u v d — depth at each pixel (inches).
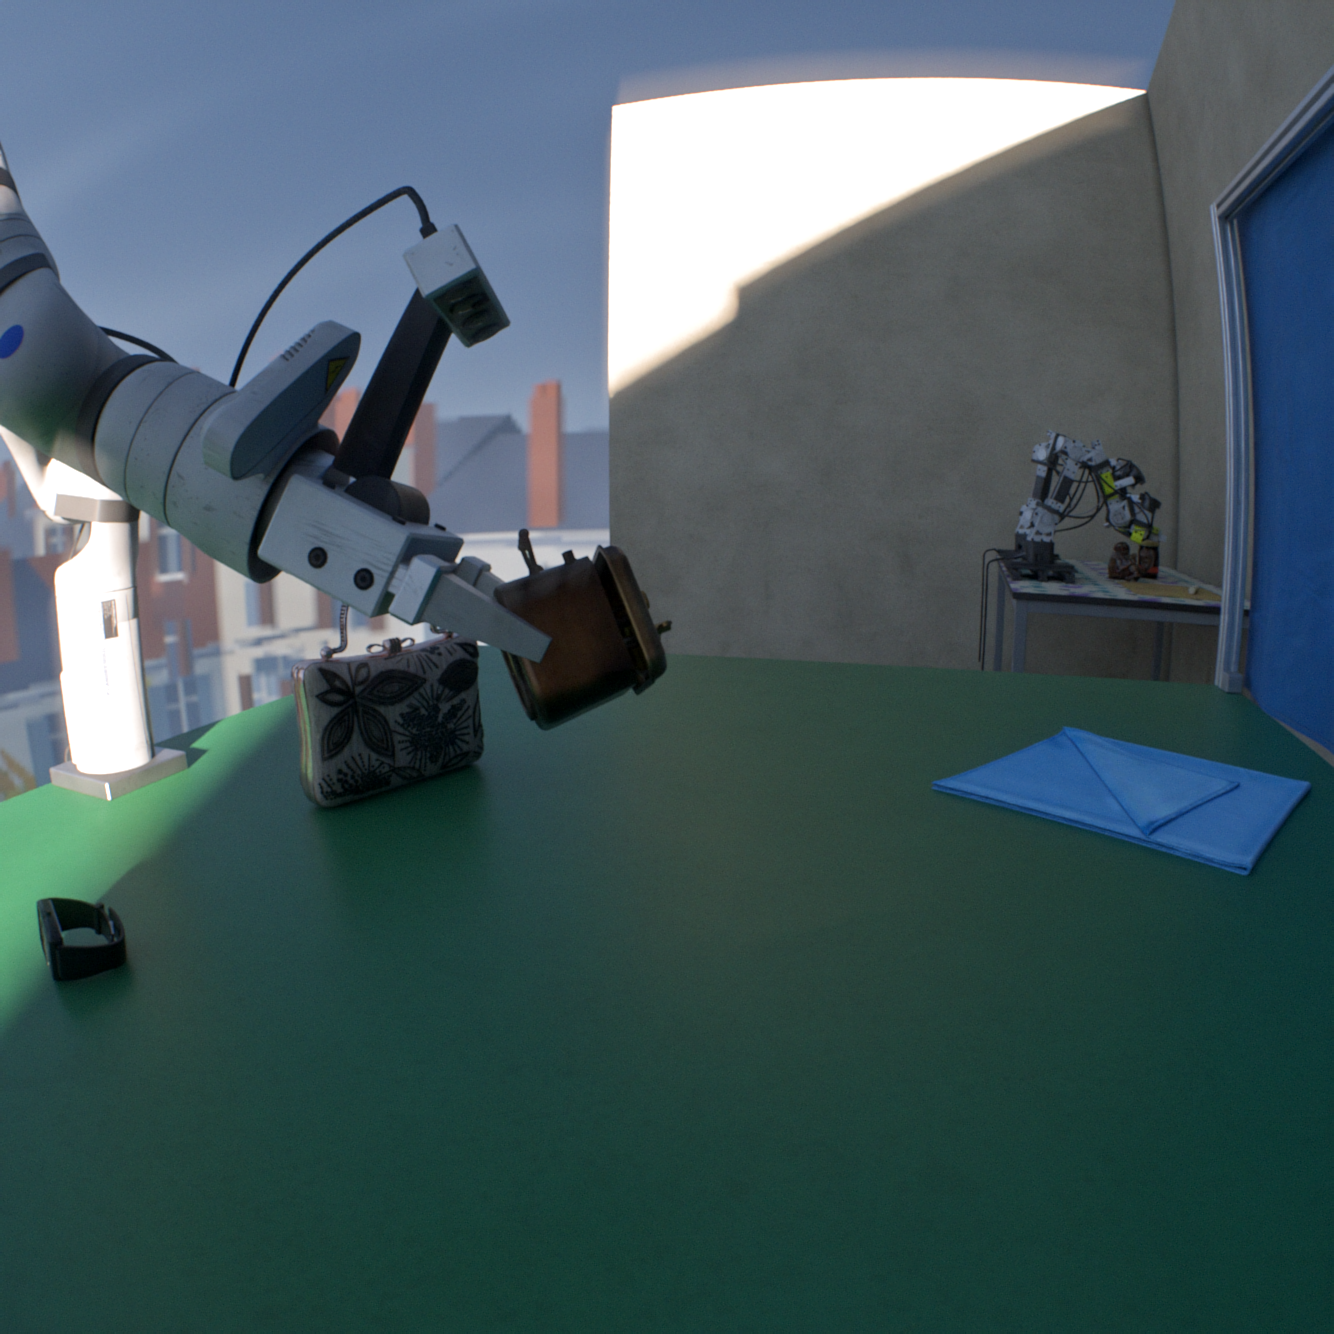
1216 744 34.53
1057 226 130.16
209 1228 9.79
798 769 32.72
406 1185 11.63
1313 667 34.56
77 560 26.57
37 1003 14.53
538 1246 10.62
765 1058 15.48
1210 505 112.09
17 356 11.44
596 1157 12.70
